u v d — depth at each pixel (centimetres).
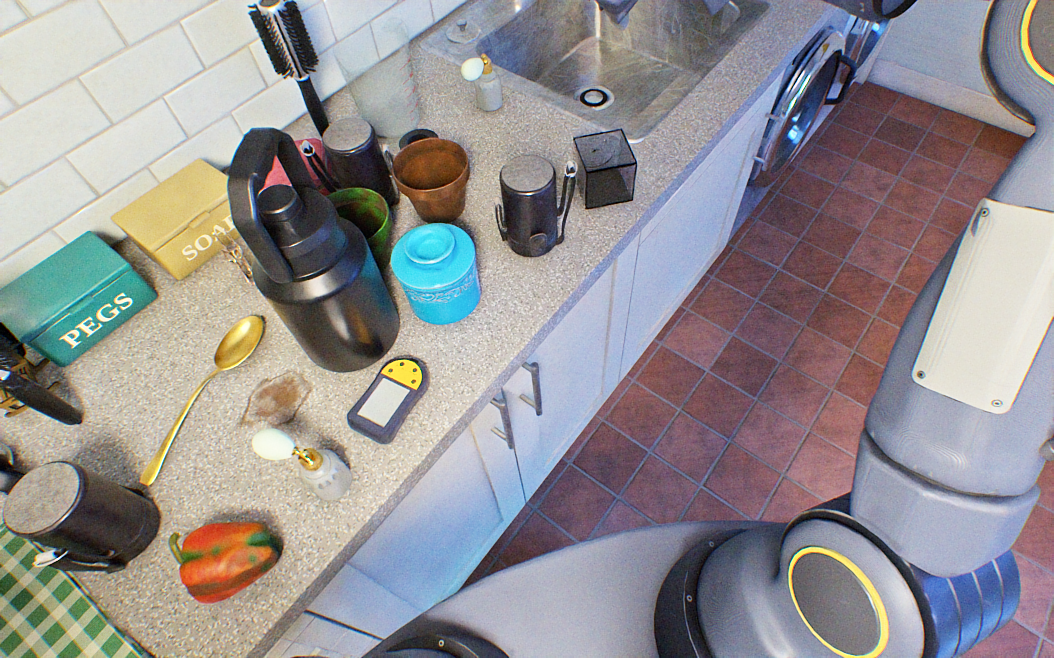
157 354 81.6
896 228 204.1
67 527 57.1
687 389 174.8
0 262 81.3
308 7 98.2
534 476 136.9
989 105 225.5
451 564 121.9
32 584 65.4
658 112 103.8
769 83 112.0
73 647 61.8
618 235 89.5
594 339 122.5
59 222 84.6
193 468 72.5
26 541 67.8
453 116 106.2
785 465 161.3
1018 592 38.0
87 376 80.2
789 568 41.1
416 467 71.5
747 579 45.4
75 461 73.6
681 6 128.6
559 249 88.5
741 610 44.8
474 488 108.9
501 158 99.8
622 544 58.5
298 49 86.6
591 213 92.2
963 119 232.1
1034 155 27.3
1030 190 27.6
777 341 182.3
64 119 78.7
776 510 155.0
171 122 89.8
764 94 129.1
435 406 75.5
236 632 62.4
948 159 220.9
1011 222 28.4
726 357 180.0
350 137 83.9
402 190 85.7
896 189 213.9
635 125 102.4
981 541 33.4
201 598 59.6
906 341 34.5
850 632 37.2
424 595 117.7
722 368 178.0
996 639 137.1
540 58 135.6
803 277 194.7
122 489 64.6
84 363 81.4
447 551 115.2
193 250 87.3
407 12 114.7
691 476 160.7
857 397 171.1
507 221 83.5
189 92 89.7
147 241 82.3
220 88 93.2
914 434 33.8
